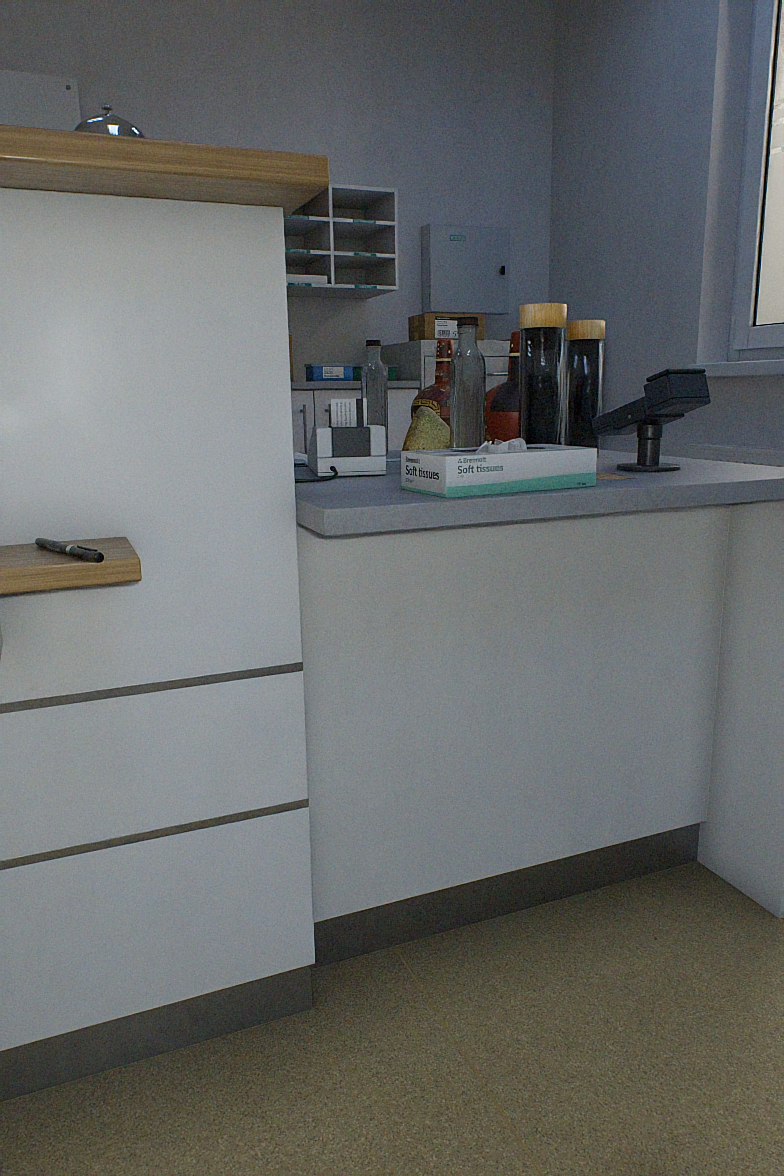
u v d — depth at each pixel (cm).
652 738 145.5
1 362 87.5
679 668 144.6
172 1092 107.5
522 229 353.2
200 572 100.1
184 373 94.8
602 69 316.3
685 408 126.7
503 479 104.3
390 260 305.8
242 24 296.2
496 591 127.1
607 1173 95.6
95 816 101.2
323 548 115.0
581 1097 105.9
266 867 111.6
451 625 125.3
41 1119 103.8
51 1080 108.4
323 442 125.8
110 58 282.9
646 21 292.3
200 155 80.8
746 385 267.7
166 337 93.3
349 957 132.3
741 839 147.0
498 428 139.9
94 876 102.7
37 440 90.4
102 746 99.8
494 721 131.9
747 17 267.0
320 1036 116.5
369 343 164.2
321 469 126.7
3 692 94.3
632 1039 115.2
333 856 125.6
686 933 137.3
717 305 285.4
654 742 145.9
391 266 305.5
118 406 92.8
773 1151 98.1
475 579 125.3
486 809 134.8
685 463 142.4
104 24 280.2
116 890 104.2
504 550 126.2
